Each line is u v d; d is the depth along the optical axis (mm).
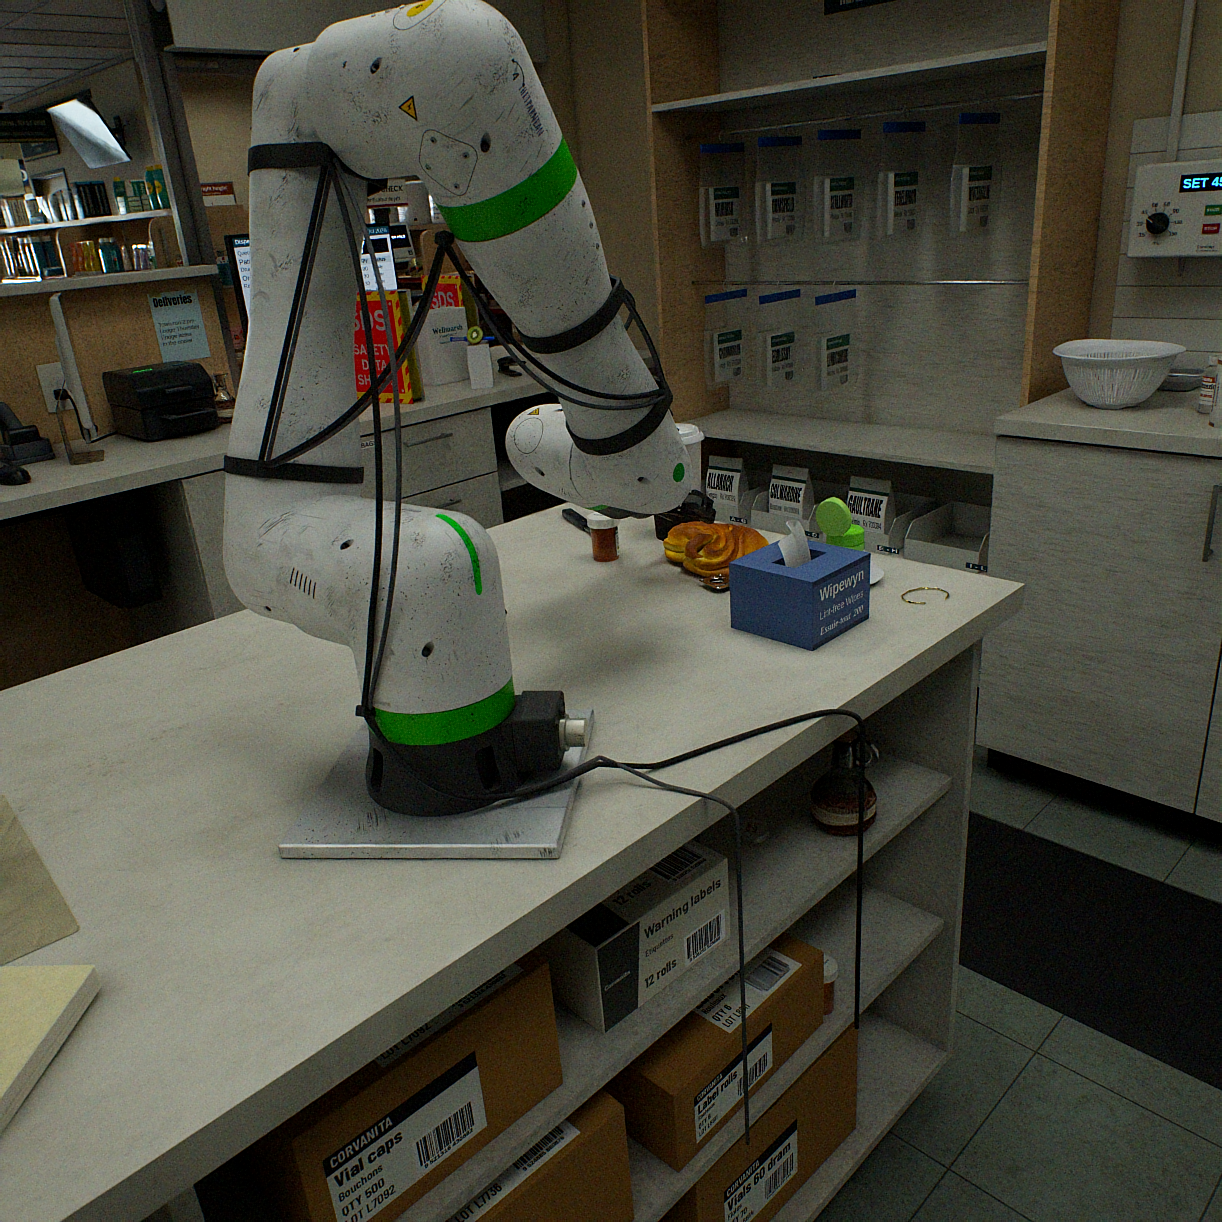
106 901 829
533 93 811
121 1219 587
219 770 1016
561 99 3549
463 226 863
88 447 2659
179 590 2661
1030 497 2226
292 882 834
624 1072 1186
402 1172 864
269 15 2811
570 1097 977
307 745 1052
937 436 2918
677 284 3201
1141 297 2500
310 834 873
